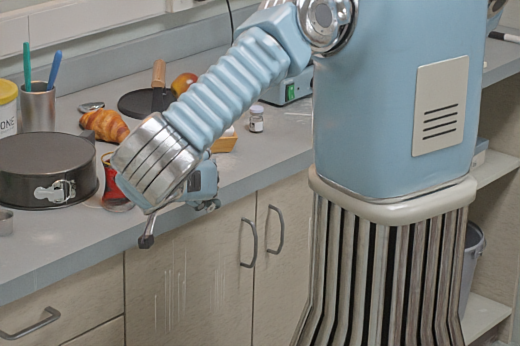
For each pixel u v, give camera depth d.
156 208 1.865
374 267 1.902
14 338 1.936
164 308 2.263
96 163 2.357
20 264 1.975
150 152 1.563
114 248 2.093
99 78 2.757
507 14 3.275
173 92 2.647
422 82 1.807
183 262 2.268
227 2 2.945
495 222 3.458
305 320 2.070
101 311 2.132
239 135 2.511
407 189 1.870
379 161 1.827
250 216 2.388
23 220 2.122
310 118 2.612
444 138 1.875
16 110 2.384
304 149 2.453
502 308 3.499
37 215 2.141
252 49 1.671
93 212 2.159
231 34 3.065
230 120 1.628
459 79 1.855
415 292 1.937
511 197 3.400
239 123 2.572
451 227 1.939
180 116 1.605
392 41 1.760
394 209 1.850
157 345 2.277
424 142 1.850
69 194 2.170
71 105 2.638
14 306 1.968
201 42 2.987
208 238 2.306
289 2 1.711
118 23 2.741
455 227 1.958
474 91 1.892
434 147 1.867
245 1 3.102
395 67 1.775
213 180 2.056
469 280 3.355
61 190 2.154
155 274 2.216
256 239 2.358
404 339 1.970
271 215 2.441
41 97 2.435
